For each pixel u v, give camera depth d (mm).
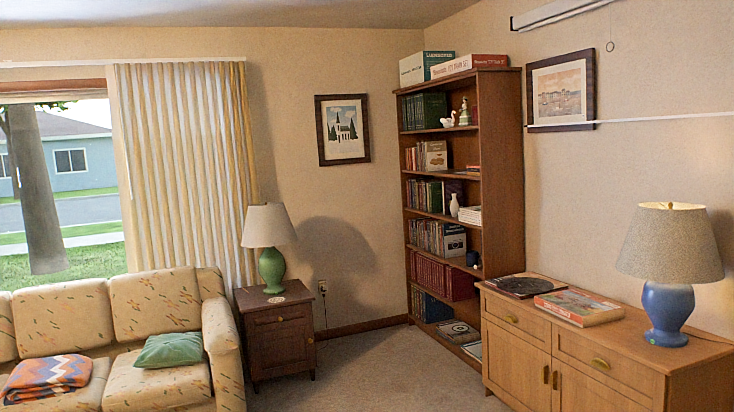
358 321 4001
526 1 2746
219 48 3391
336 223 3840
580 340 2075
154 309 3002
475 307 3289
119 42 3166
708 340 1846
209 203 3402
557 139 2648
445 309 3886
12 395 2310
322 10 3142
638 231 1800
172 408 2510
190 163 3262
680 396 1720
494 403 2822
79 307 2873
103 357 2842
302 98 3636
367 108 3823
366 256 3961
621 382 1889
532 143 2846
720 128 1807
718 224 1856
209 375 2631
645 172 2147
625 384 1872
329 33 3651
